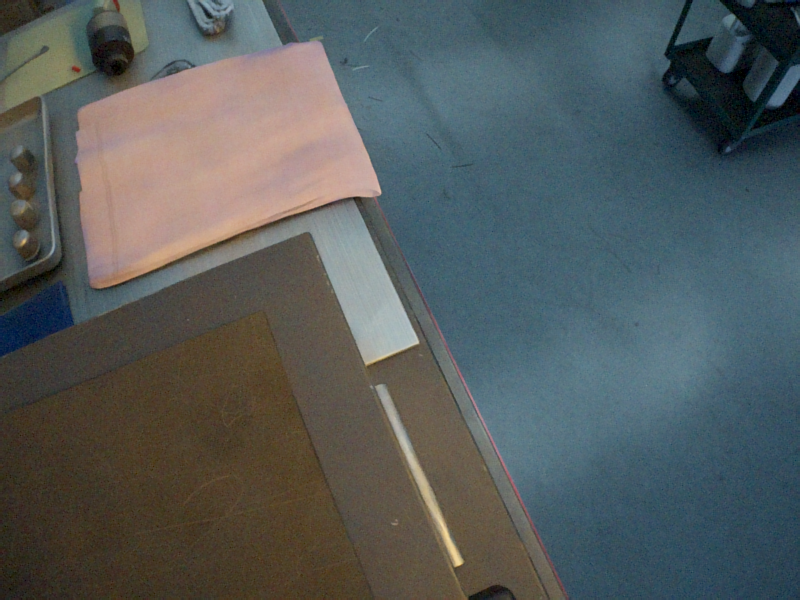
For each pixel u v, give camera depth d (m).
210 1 0.642
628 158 1.879
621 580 1.344
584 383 1.563
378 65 2.060
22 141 0.573
